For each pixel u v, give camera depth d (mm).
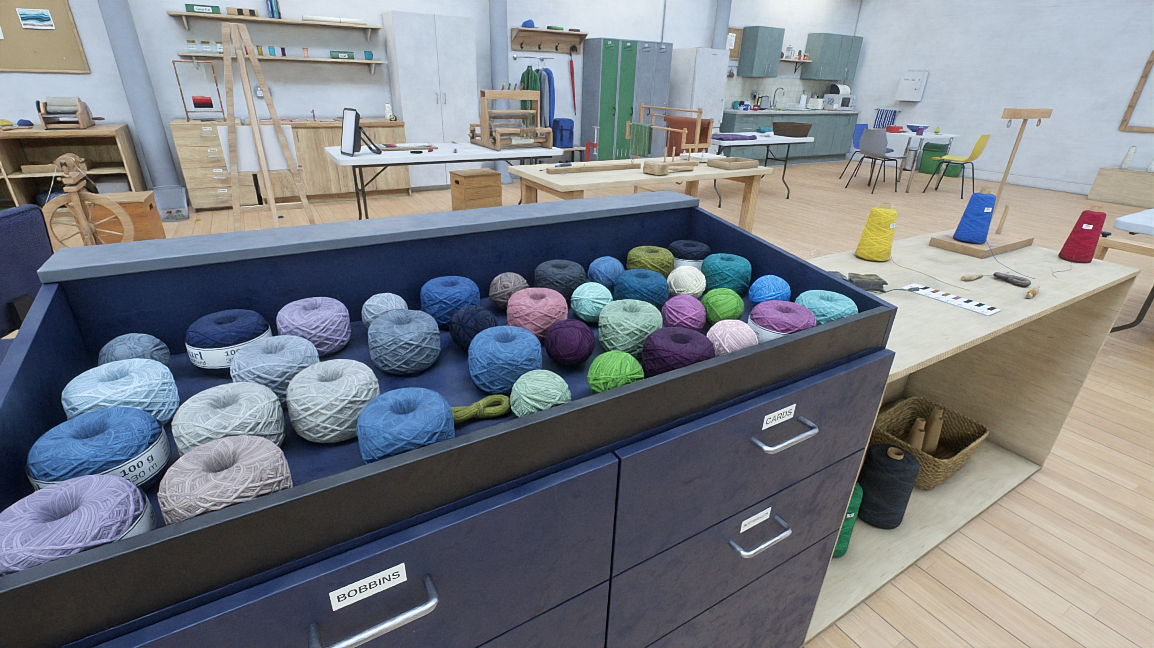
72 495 456
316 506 478
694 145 5232
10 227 1439
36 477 500
